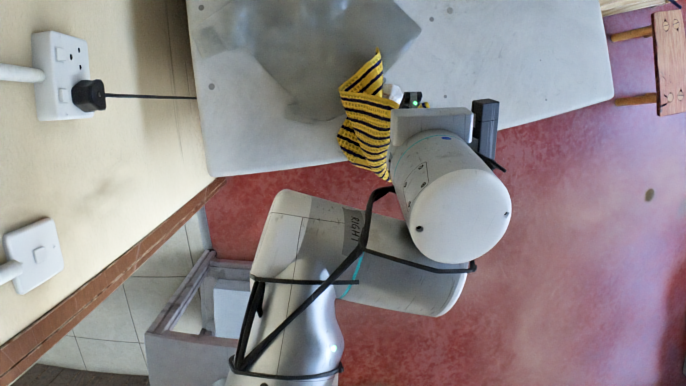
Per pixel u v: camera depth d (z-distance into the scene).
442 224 0.388
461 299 1.621
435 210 0.388
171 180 1.094
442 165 0.421
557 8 0.980
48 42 0.579
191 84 1.480
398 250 0.421
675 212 1.664
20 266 0.401
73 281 0.530
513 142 1.745
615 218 1.672
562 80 0.950
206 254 1.587
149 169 0.961
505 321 1.595
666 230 1.649
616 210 1.679
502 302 1.614
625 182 1.703
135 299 1.607
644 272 1.612
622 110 1.764
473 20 0.974
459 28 0.970
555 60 0.958
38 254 0.455
